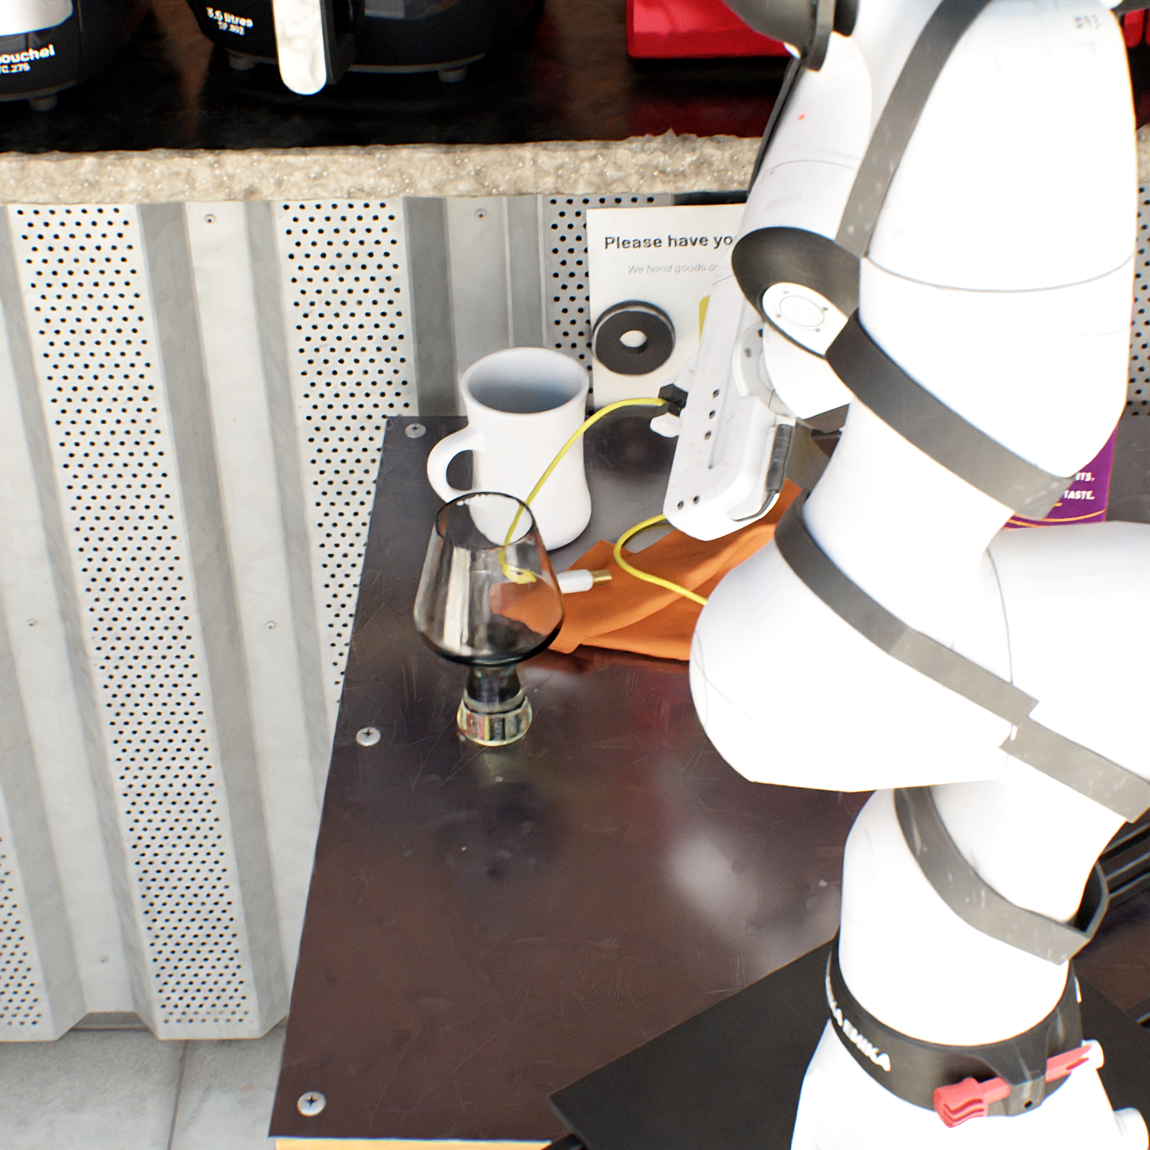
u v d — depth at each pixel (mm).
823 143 1406
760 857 1552
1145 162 1788
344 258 1887
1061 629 1071
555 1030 1446
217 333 1971
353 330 1925
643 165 1791
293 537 2074
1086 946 1486
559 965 1486
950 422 1013
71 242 1880
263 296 1936
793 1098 1355
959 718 1072
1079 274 989
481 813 1590
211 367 1990
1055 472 1026
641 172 1795
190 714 2164
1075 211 977
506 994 1469
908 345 1014
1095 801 1102
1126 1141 1258
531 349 1790
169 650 2121
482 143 1791
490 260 1928
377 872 1551
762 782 1605
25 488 2064
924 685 1064
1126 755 1093
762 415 1552
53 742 2233
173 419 1981
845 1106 1245
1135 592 1077
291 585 2119
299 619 2133
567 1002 1462
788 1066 1373
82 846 2311
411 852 1564
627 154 1787
